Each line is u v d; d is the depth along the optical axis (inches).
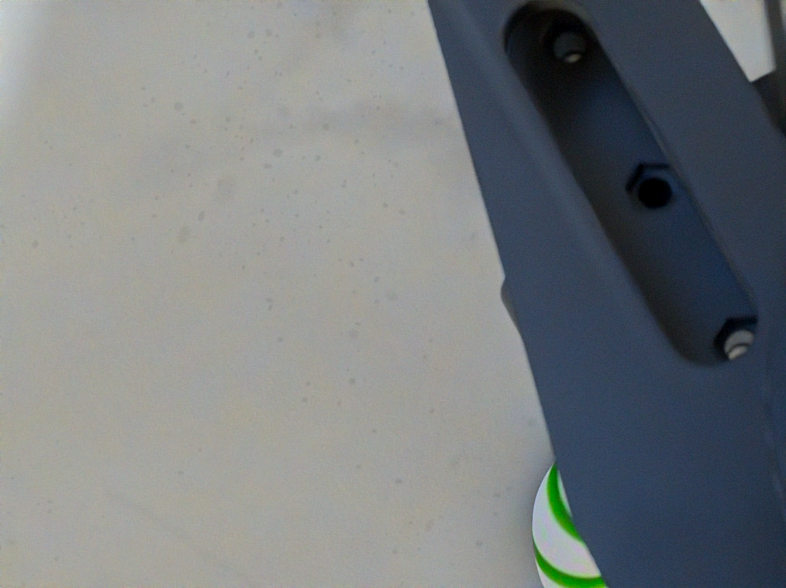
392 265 9.68
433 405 9.96
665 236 6.05
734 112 5.51
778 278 5.36
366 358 9.82
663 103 5.56
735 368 5.31
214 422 9.79
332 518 10.08
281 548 10.08
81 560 9.92
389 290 9.72
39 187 9.25
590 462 5.32
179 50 9.15
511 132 5.62
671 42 5.60
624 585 5.21
